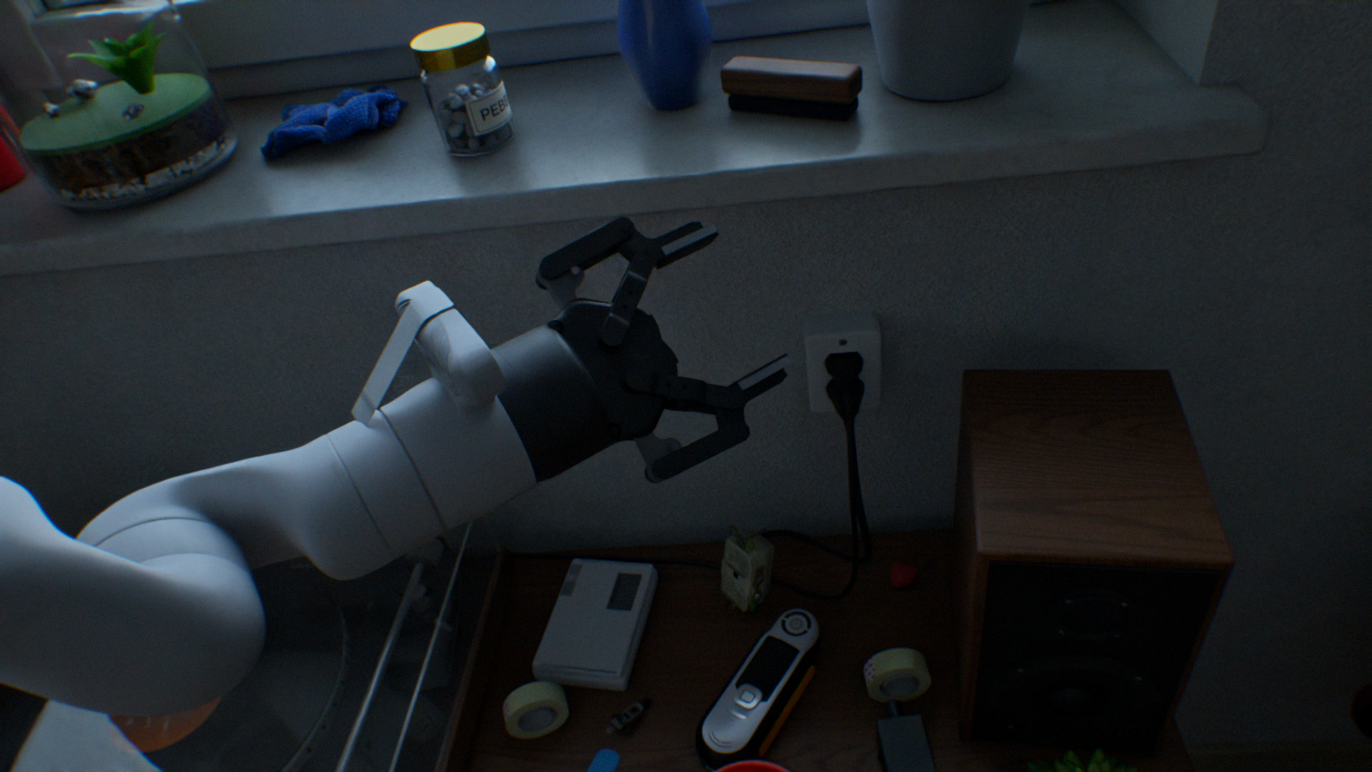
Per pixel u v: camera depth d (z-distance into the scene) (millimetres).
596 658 822
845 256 747
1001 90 679
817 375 790
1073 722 694
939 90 668
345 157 744
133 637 351
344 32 820
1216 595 576
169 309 807
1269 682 1143
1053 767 668
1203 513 584
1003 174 629
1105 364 813
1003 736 725
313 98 864
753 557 820
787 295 775
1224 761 1252
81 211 729
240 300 798
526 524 988
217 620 369
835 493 938
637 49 686
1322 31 616
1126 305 770
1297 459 884
